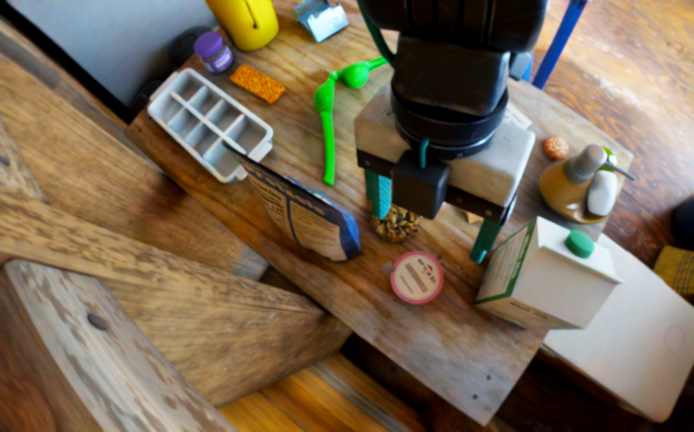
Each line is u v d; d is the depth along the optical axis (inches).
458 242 22.00
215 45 25.13
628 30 60.73
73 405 2.40
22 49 21.27
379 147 9.33
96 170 19.70
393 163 9.58
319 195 18.78
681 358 30.93
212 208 24.59
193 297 7.40
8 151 4.94
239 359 12.80
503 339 20.11
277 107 26.21
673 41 58.92
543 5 4.29
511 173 7.68
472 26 5.17
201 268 9.41
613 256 35.48
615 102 56.46
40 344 2.59
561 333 34.19
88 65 46.67
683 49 58.10
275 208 18.82
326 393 27.85
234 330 10.64
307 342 23.06
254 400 18.01
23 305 2.72
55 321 2.84
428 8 5.12
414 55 6.66
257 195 19.66
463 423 29.20
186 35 52.08
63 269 3.92
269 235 23.55
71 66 77.52
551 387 45.84
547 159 22.74
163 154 26.42
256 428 15.33
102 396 2.55
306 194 14.62
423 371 20.19
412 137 8.02
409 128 7.94
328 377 32.78
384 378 47.67
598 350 33.05
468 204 9.15
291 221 18.92
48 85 25.02
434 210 8.77
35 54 32.46
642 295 33.76
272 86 26.14
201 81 26.17
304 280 22.48
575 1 28.03
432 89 6.88
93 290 4.04
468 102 6.75
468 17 5.00
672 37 59.22
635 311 33.44
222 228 36.75
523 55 8.99
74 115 16.22
